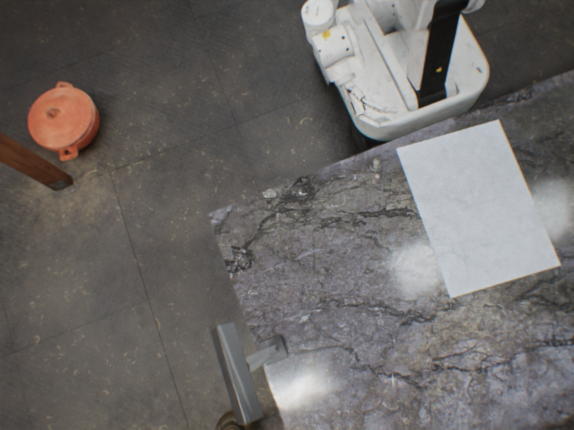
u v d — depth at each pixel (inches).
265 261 46.70
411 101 63.62
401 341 44.14
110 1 88.35
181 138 80.60
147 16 87.04
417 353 43.80
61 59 85.84
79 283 75.42
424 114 63.69
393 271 45.77
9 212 79.07
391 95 64.20
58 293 75.21
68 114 75.49
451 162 48.12
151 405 70.26
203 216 77.00
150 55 84.95
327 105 80.59
